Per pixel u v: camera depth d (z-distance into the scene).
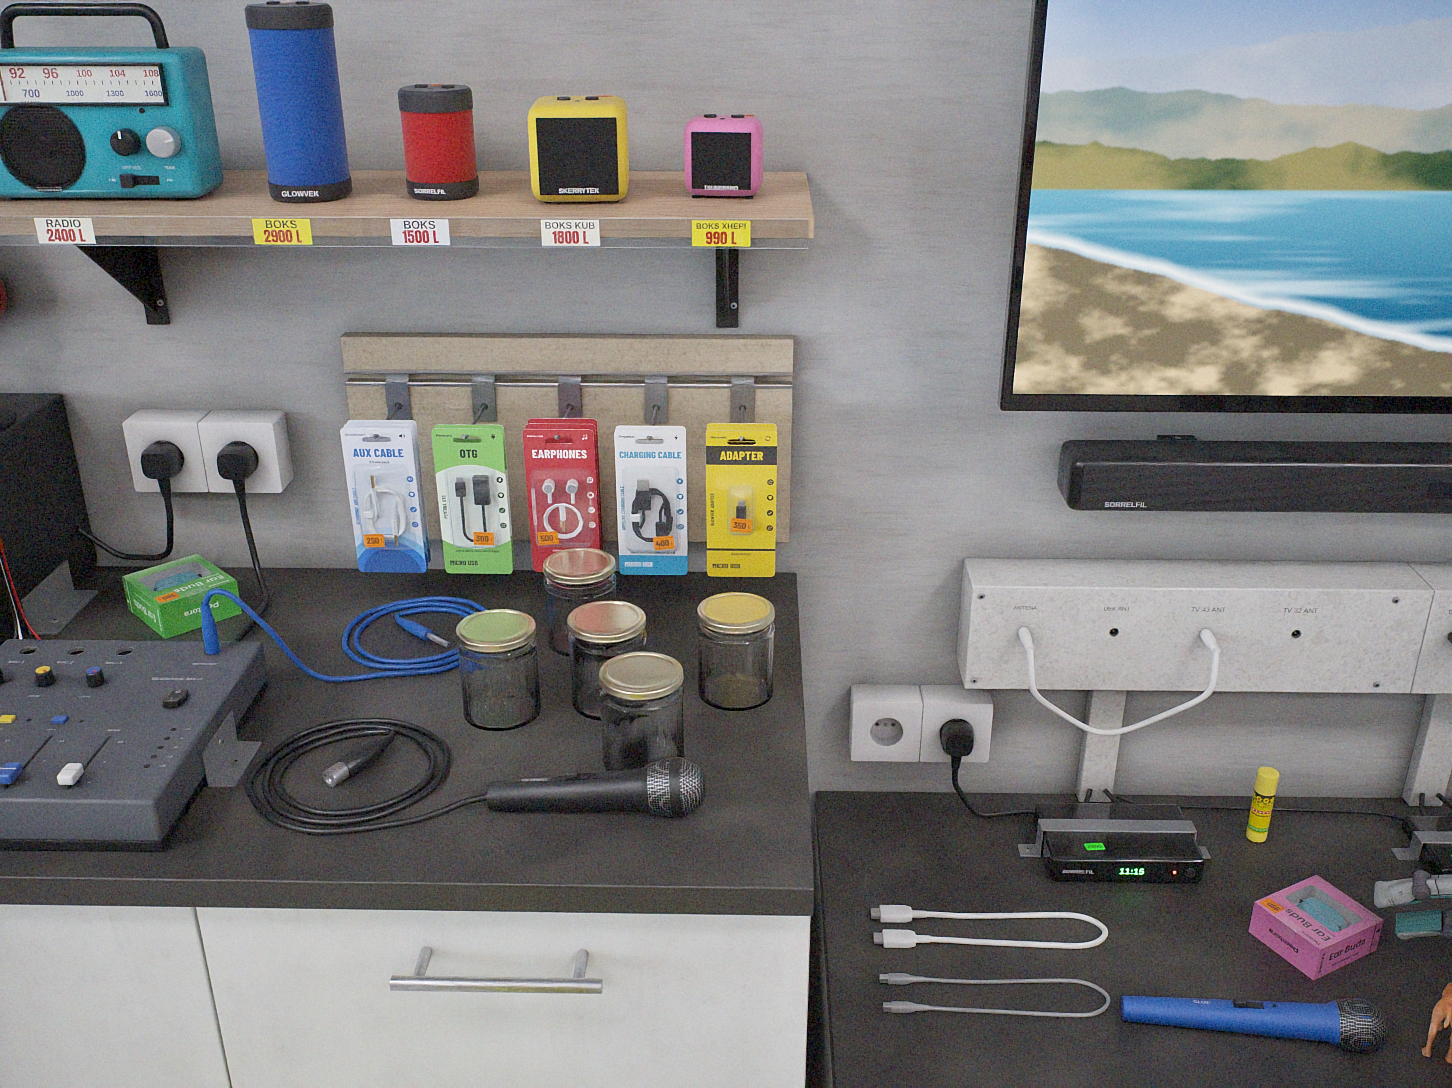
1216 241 1.308
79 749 1.147
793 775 1.203
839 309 1.451
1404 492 1.427
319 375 1.495
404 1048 1.168
